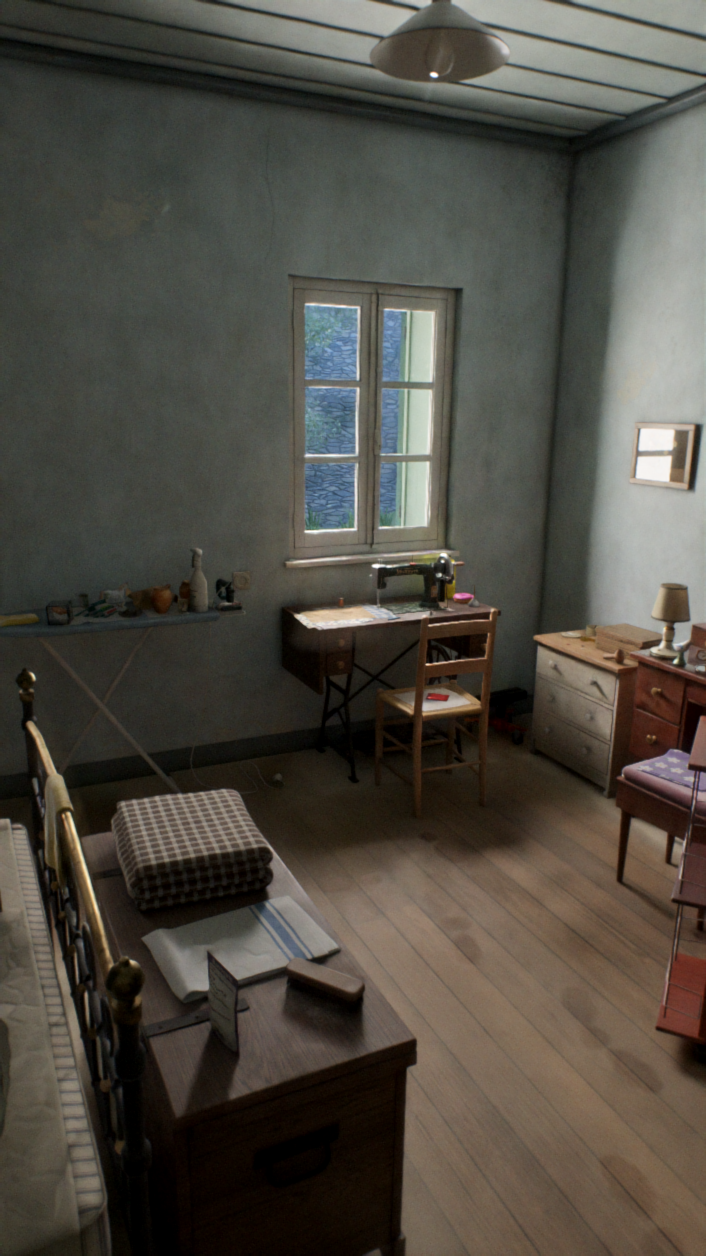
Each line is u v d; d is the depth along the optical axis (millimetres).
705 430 3655
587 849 3429
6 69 3149
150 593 3614
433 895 3092
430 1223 1851
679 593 3366
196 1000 1700
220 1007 1557
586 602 4450
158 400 3660
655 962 2735
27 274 3337
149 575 3825
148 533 3778
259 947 1858
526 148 4099
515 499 4558
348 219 3818
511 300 4261
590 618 4434
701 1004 2442
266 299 3750
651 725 3498
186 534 3851
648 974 2676
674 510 3853
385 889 3126
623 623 4060
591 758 3942
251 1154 1518
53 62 3174
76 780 3901
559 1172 1979
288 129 3618
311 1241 1631
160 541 3809
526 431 4484
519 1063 2306
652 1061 2320
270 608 4111
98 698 3861
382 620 3888
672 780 2964
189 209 3529
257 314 3749
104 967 1286
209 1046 1579
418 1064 2297
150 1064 1589
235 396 3795
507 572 4650
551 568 4682
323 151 3701
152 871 1981
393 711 4554
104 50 3142
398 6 2745
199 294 3627
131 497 3710
